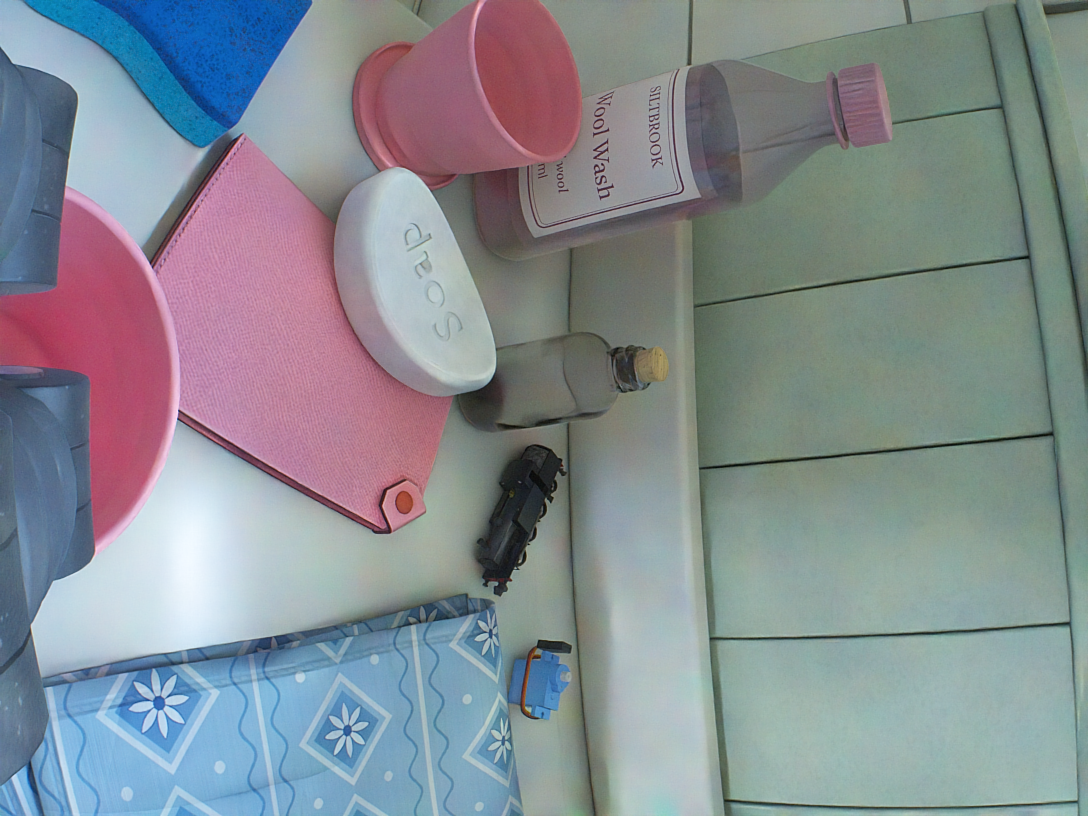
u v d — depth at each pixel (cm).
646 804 33.1
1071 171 33.9
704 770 32.7
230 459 17.5
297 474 19.4
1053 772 31.1
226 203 16.8
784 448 37.1
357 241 20.6
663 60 43.8
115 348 11.1
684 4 44.2
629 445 36.2
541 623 32.9
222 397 16.7
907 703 33.5
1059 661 32.0
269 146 19.2
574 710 34.3
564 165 29.2
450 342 24.2
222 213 16.7
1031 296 35.0
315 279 20.7
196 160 16.2
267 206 18.5
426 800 21.7
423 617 24.4
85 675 11.1
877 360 36.5
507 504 30.5
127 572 13.3
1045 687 32.0
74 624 11.2
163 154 14.9
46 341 10.8
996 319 35.3
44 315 10.3
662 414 36.0
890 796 32.9
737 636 36.2
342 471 21.3
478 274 31.1
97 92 12.1
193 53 13.6
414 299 22.9
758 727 35.1
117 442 11.0
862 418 36.3
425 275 23.5
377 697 20.9
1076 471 32.6
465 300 25.5
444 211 28.8
